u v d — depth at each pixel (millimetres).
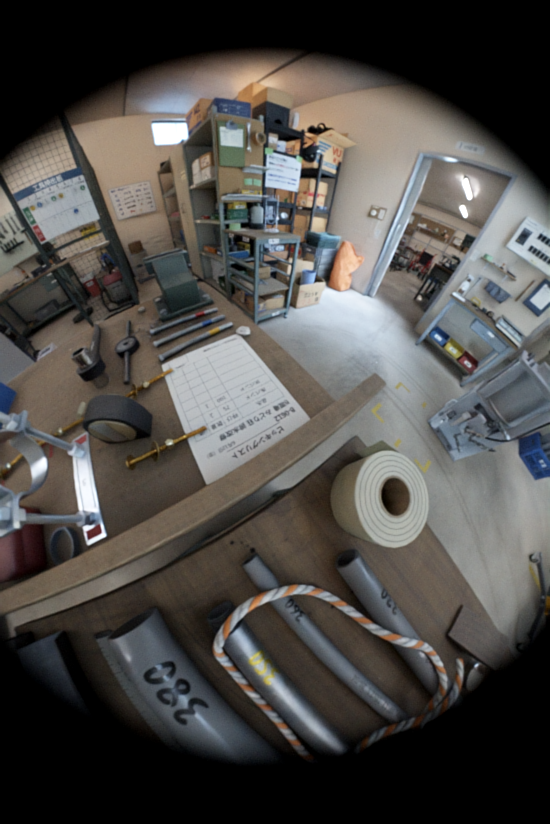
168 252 300
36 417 193
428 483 919
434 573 107
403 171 840
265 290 1401
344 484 138
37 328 1968
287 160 822
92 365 196
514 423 577
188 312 337
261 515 149
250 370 251
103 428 142
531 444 872
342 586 113
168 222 2149
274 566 125
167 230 2420
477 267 913
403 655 59
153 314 338
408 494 114
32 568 77
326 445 1068
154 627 72
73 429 190
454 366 1621
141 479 167
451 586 95
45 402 210
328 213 1796
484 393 705
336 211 1778
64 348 289
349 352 1542
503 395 607
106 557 69
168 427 202
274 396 229
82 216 682
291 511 152
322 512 151
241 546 134
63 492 144
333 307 2002
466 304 1028
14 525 52
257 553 125
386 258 1772
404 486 119
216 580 116
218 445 192
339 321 1825
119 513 145
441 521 776
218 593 110
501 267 692
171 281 283
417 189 917
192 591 109
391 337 1762
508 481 849
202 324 300
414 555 121
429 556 118
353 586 100
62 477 154
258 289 1407
